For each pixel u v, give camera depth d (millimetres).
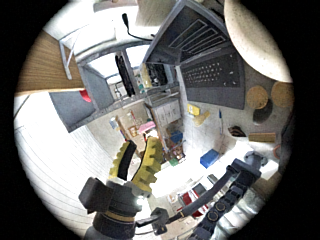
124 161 105
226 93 225
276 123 77
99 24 117
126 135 2037
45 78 70
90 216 434
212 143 1274
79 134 1323
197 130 1620
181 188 2781
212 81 261
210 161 1088
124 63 437
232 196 145
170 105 1767
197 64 285
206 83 292
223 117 288
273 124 87
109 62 505
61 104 339
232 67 161
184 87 471
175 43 179
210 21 74
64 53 124
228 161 950
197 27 101
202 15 66
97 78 579
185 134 2239
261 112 112
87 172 1031
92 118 397
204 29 102
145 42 384
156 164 81
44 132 502
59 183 404
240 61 128
